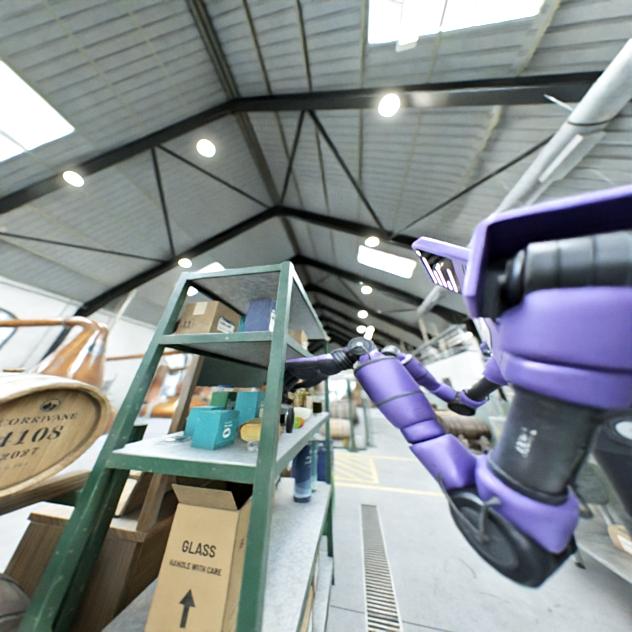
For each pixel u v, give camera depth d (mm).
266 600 563
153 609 464
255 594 341
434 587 1047
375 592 1023
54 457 614
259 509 397
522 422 283
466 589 1039
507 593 1023
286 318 626
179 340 650
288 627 500
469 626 875
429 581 1079
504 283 308
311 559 701
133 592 642
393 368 525
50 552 695
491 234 327
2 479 522
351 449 3321
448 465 371
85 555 597
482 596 1005
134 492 776
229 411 621
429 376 1065
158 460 478
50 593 393
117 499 686
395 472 2519
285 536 808
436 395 1065
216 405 853
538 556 260
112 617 587
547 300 241
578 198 253
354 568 1150
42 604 385
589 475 1475
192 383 931
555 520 257
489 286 374
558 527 257
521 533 274
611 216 258
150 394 9737
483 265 325
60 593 406
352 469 2589
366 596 995
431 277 824
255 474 427
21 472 552
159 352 661
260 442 456
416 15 1027
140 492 799
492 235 330
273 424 470
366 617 903
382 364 536
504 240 337
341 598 983
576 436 252
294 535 815
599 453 376
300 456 1137
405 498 1912
